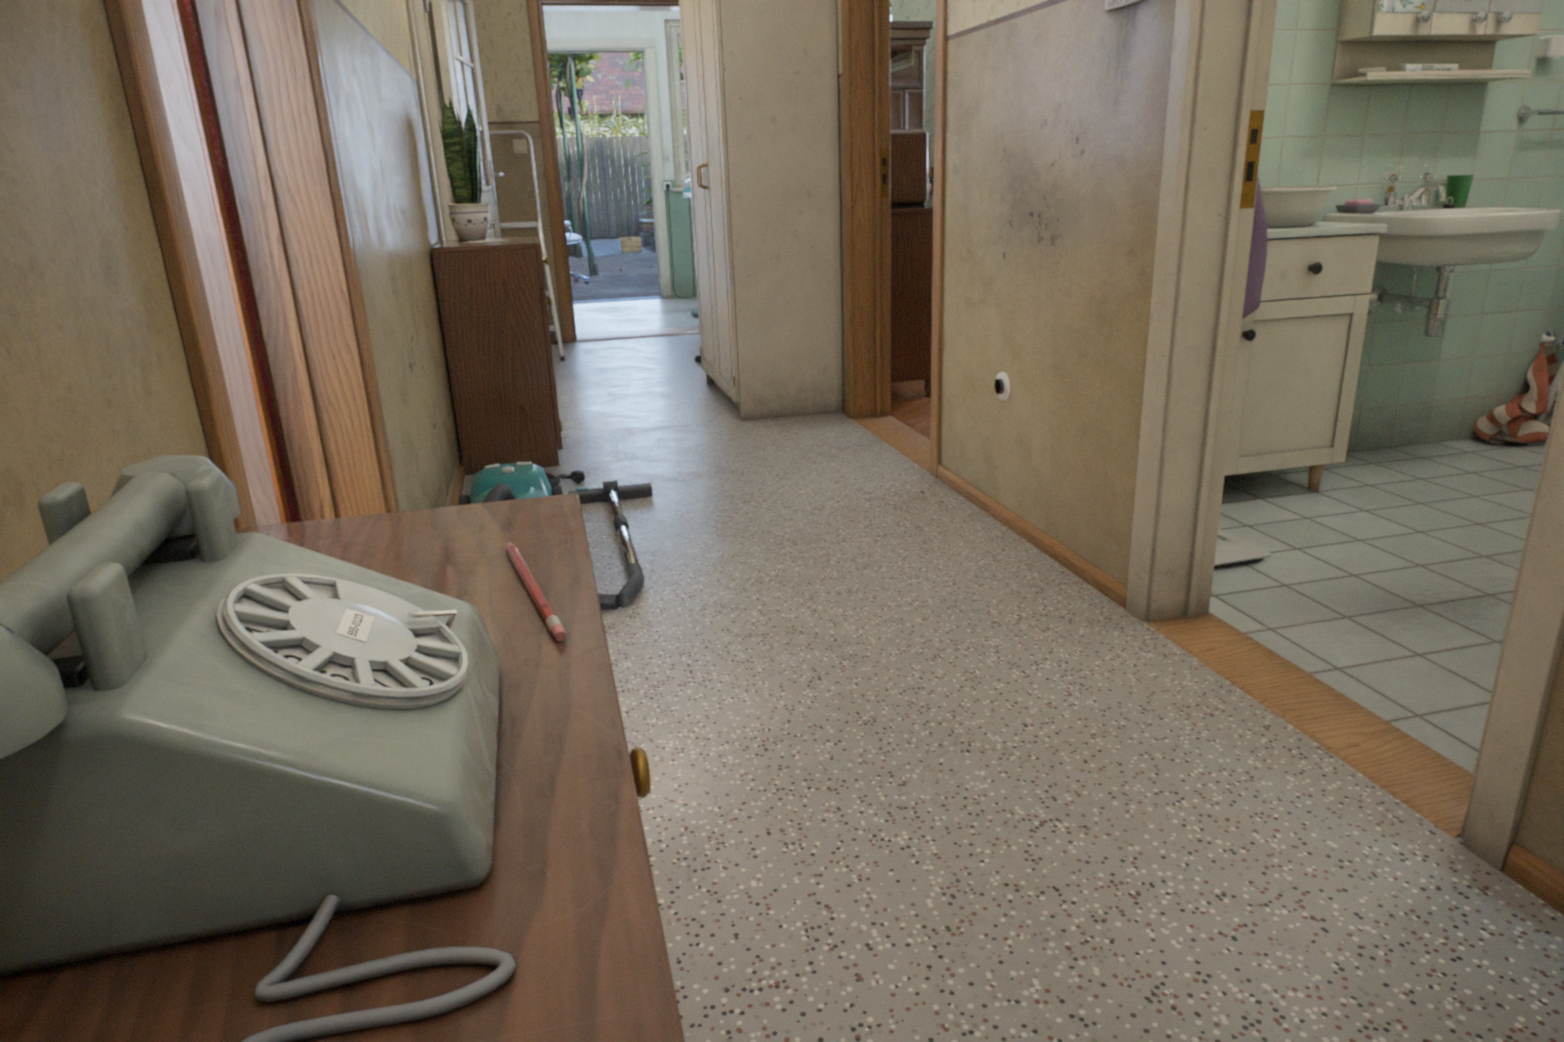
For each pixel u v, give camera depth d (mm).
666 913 1433
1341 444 3074
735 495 3318
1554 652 1342
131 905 335
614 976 327
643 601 2503
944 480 3362
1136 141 2136
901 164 4306
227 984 330
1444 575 2493
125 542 396
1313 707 1902
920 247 4402
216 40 1642
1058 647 2188
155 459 474
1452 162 3300
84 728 315
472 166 3721
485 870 367
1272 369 2938
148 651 357
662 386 5127
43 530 646
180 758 324
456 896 367
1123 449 2317
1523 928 1351
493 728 455
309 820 341
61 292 709
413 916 358
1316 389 2998
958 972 1309
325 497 1896
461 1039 305
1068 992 1272
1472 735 1803
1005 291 2803
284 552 475
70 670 333
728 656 2199
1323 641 2174
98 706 320
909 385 4945
